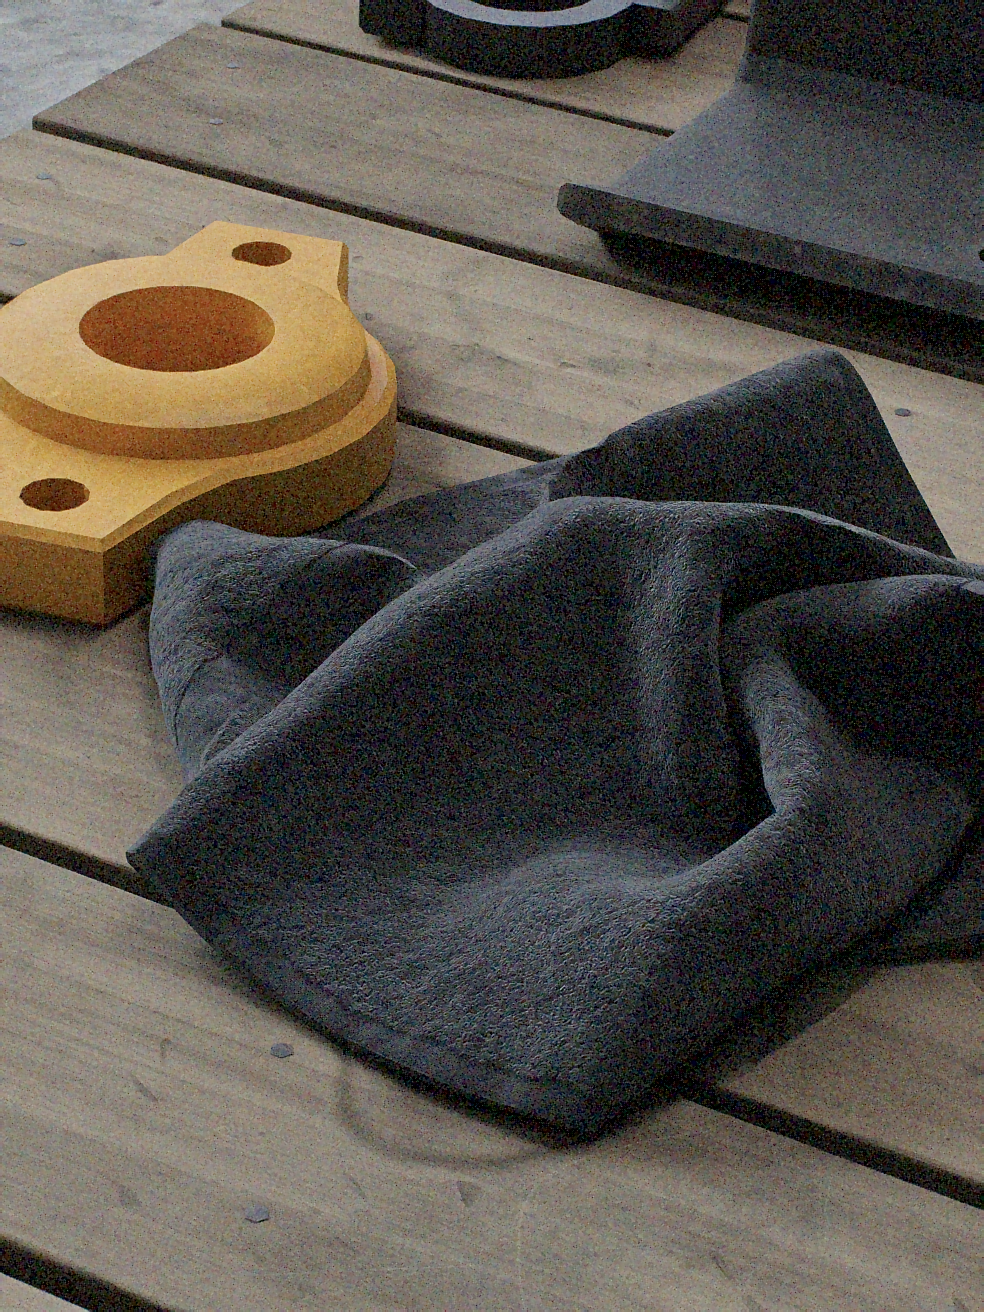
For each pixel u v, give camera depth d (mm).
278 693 901
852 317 1157
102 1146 761
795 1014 815
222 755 841
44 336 1018
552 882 808
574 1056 771
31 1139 762
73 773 892
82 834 868
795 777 809
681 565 855
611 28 1341
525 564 870
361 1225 741
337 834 838
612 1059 769
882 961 835
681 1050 776
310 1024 799
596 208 1168
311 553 919
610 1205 751
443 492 1021
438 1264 732
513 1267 732
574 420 1082
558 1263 734
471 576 869
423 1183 755
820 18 1282
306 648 912
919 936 836
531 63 1332
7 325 1023
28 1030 796
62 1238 734
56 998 807
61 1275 729
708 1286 729
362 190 1232
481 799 853
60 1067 784
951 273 1136
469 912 815
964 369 1129
